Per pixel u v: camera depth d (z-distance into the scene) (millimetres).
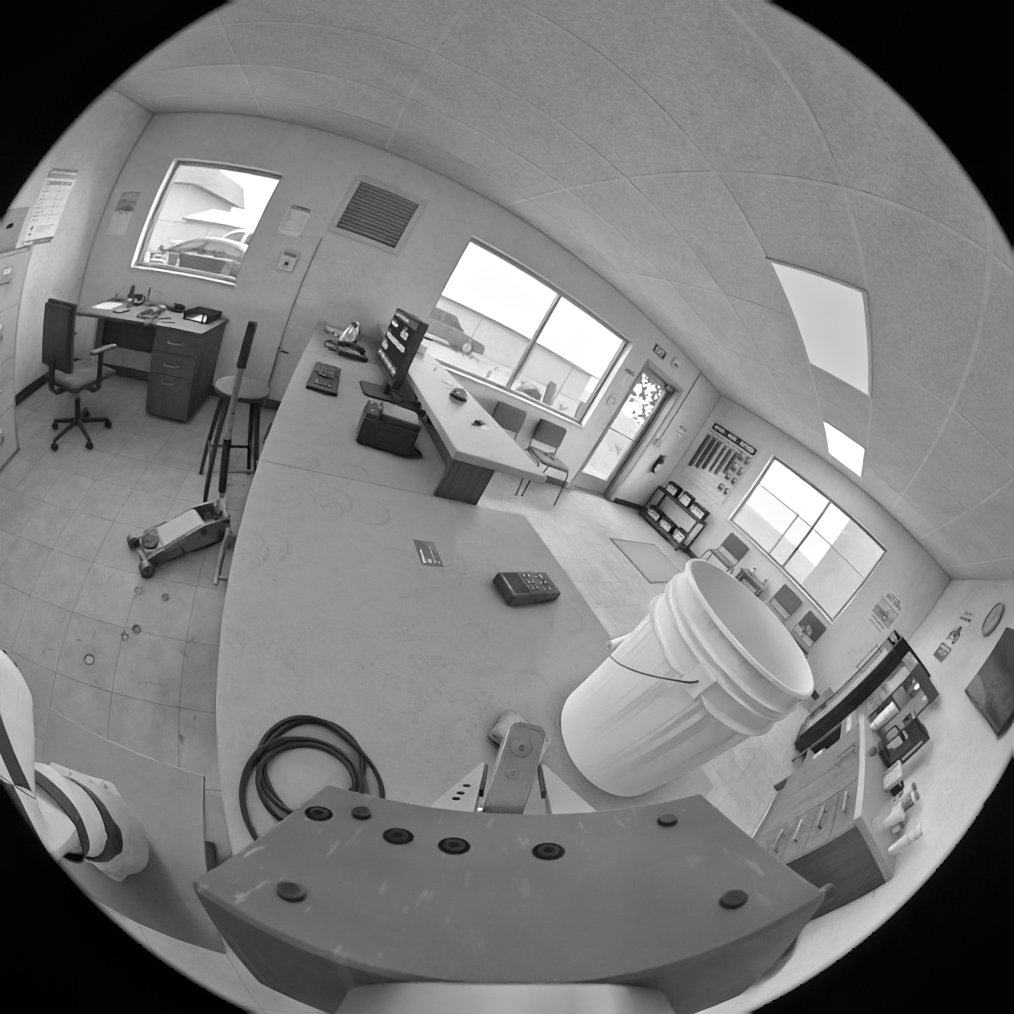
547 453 3999
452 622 658
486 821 73
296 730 340
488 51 531
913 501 1806
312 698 392
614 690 472
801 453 3968
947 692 677
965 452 682
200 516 1399
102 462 1201
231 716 301
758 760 1761
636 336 3902
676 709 375
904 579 2353
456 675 554
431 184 2151
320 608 528
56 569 641
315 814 61
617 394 4353
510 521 1144
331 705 399
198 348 1723
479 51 537
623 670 477
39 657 358
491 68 653
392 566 707
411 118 1235
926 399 840
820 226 668
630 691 442
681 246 1677
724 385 4481
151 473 1441
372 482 937
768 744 1966
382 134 1514
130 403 1698
